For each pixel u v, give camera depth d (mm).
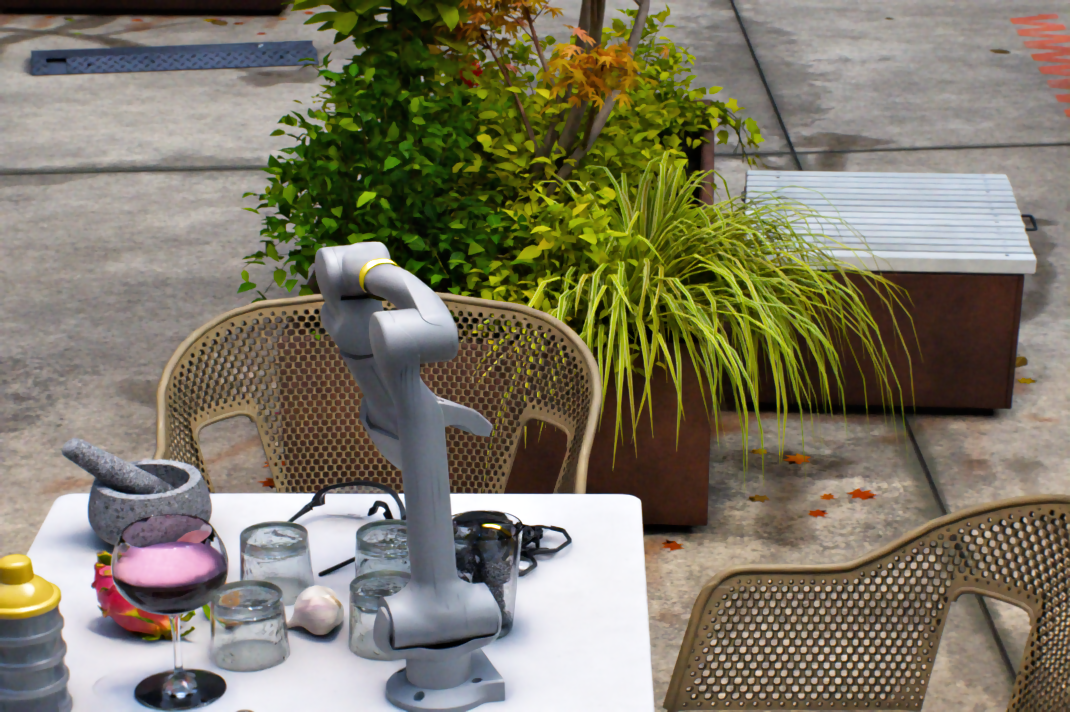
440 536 2365
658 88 5161
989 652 3901
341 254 2489
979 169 6582
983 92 7388
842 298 4749
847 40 8072
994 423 4832
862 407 4893
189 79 7593
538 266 4320
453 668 2408
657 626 3988
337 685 2465
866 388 4839
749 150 6783
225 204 6301
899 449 4705
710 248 4120
